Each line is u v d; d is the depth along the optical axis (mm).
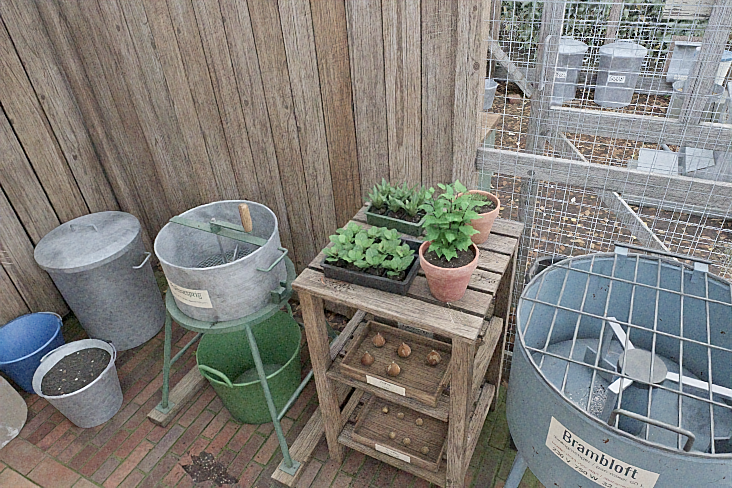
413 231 1464
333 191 1964
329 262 1323
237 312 1576
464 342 1170
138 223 2229
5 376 2250
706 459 857
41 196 2253
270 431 1936
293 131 1882
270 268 1520
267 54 1745
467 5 1312
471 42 1359
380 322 1654
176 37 1895
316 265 1391
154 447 1913
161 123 2198
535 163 1490
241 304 1565
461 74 1420
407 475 1758
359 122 1726
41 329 2237
